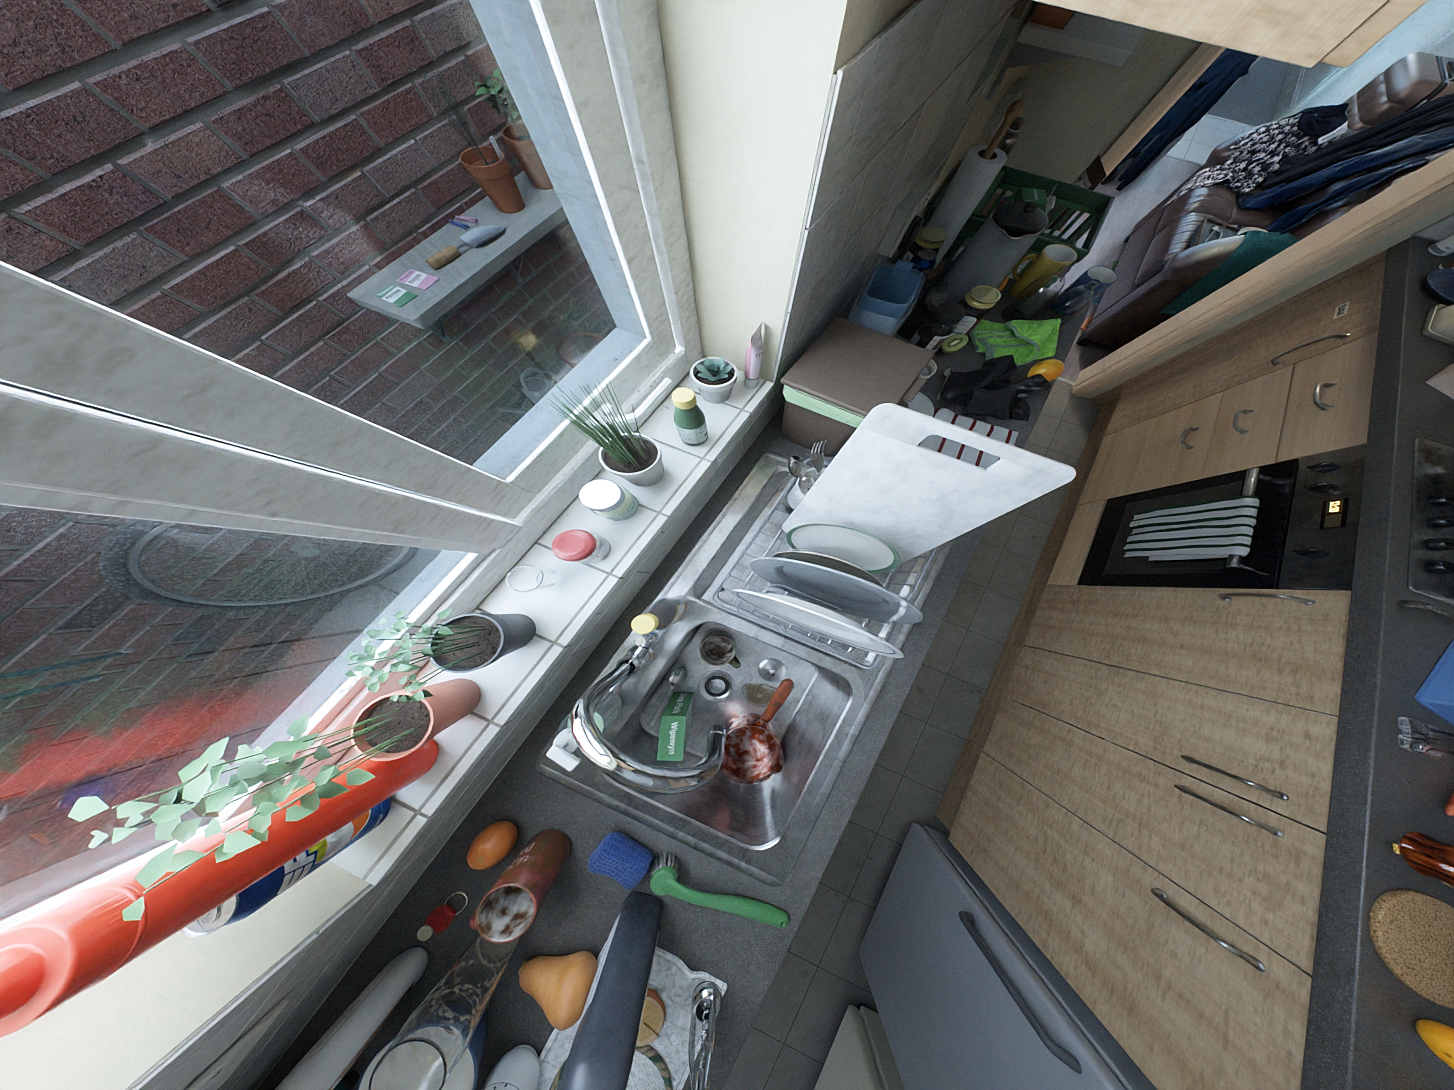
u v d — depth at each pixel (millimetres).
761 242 346
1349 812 560
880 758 1326
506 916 419
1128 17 191
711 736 384
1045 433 1799
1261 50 186
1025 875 897
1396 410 794
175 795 226
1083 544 1361
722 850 500
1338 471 838
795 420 609
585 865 491
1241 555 871
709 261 391
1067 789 929
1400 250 984
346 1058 357
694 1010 434
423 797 380
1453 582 663
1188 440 1235
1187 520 1023
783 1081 1056
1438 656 624
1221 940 588
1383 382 843
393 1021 437
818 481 455
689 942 470
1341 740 604
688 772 294
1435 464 744
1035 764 1035
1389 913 499
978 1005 785
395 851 365
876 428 351
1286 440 971
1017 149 1125
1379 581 671
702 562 626
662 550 584
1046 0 196
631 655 510
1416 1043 465
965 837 1085
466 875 483
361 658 284
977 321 726
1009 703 1228
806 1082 1057
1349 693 626
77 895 194
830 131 248
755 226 333
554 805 511
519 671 421
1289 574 805
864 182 371
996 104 883
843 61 223
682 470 510
